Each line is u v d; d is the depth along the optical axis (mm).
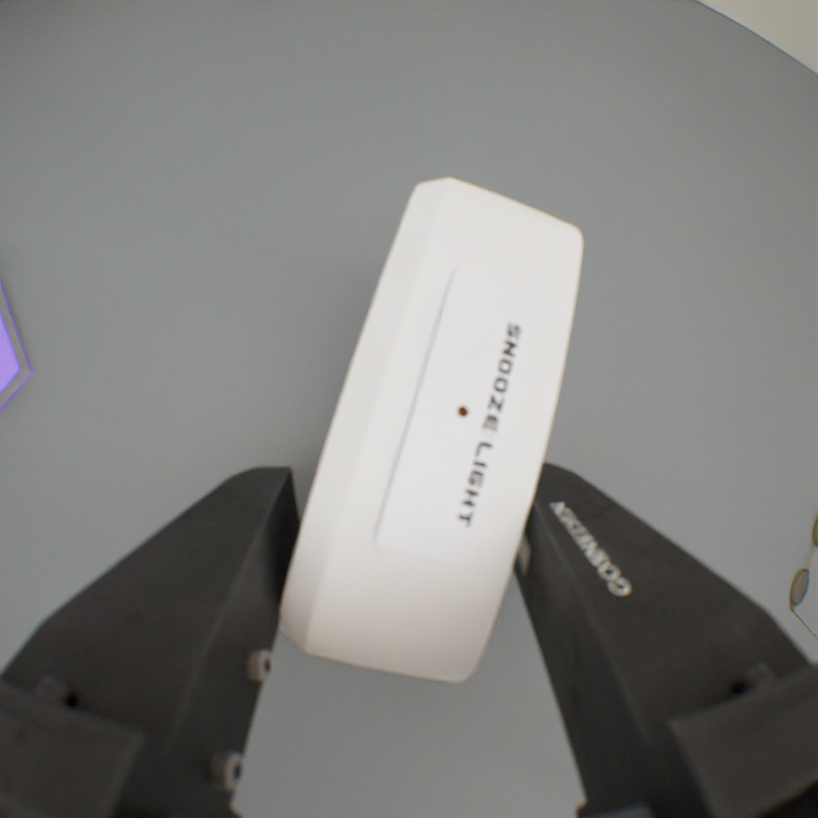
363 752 136
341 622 74
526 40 197
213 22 183
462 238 87
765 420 173
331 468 81
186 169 165
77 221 157
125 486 144
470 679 144
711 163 196
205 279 158
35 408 143
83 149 163
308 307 160
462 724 141
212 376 153
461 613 77
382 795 133
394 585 76
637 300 173
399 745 138
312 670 140
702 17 239
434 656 76
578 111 189
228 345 155
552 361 86
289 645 141
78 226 157
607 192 181
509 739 141
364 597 75
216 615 52
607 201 180
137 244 158
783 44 247
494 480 81
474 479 79
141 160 164
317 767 133
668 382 169
